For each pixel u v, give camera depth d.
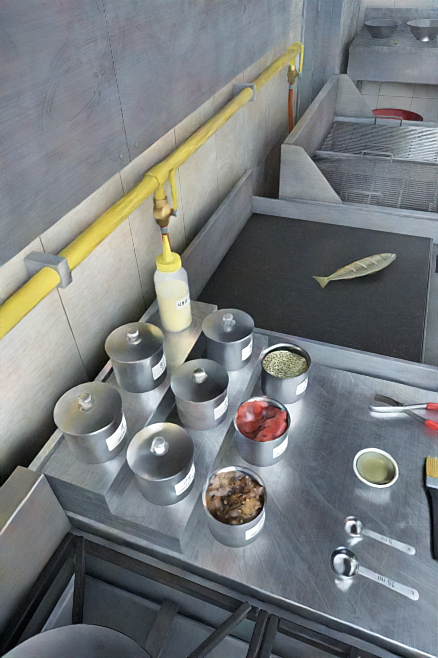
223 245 1.287
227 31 1.235
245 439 0.771
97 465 0.699
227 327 0.868
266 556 0.697
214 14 1.140
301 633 0.628
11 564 0.631
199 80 1.139
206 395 0.753
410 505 0.746
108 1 0.763
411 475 0.784
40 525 0.677
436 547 0.687
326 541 0.709
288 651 0.742
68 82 0.715
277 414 0.794
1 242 0.656
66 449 0.722
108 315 0.974
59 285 0.714
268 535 0.720
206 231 1.143
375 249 1.298
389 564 0.681
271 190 2.039
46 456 0.705
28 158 0.671
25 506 0.634
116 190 0.904
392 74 3.003
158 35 0.925
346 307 1.117
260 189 1.869
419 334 1.038
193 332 0.910
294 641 0.699
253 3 1.368
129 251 1.000
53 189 0.734
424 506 0.744
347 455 0.818
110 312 0.979
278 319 1.096
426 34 2.924
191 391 0.758
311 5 2.650
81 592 0.677
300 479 0.788
